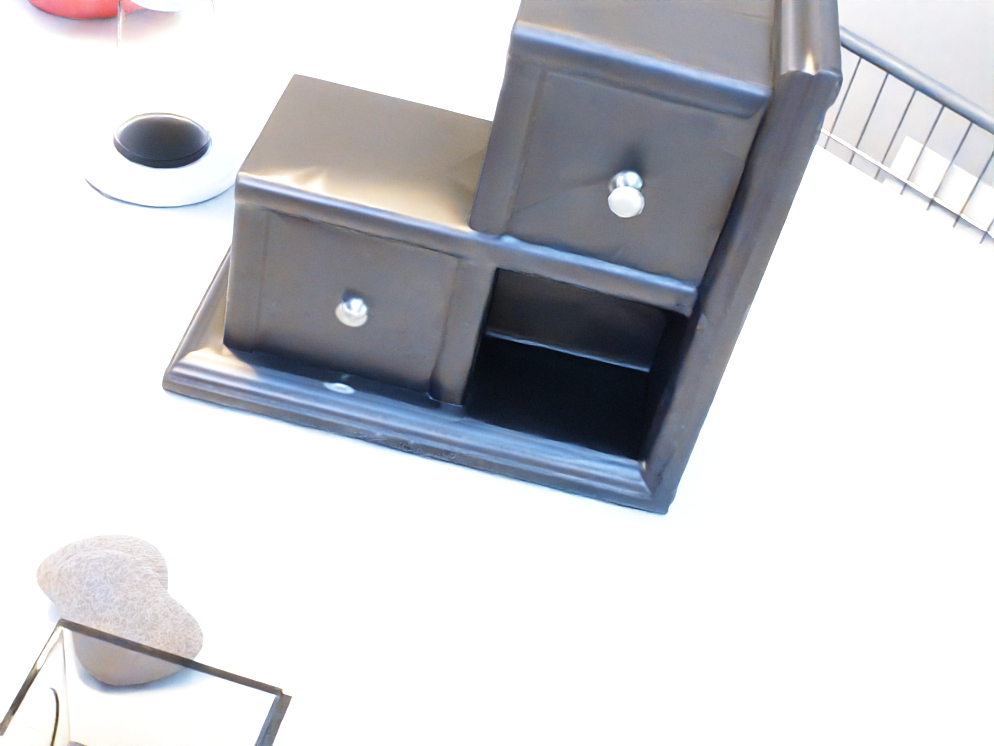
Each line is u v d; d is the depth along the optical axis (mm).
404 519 613
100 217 719
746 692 579
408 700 547
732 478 668
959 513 680
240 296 617
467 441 632
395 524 610
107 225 716
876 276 711
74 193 729
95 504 587
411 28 836
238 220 591
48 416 616
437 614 579
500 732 544
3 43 816
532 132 544
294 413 633
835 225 720
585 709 559
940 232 709
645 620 597
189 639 530
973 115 1320
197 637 532
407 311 611
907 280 704
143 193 723
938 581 623
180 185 730
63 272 684
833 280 722
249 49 858
